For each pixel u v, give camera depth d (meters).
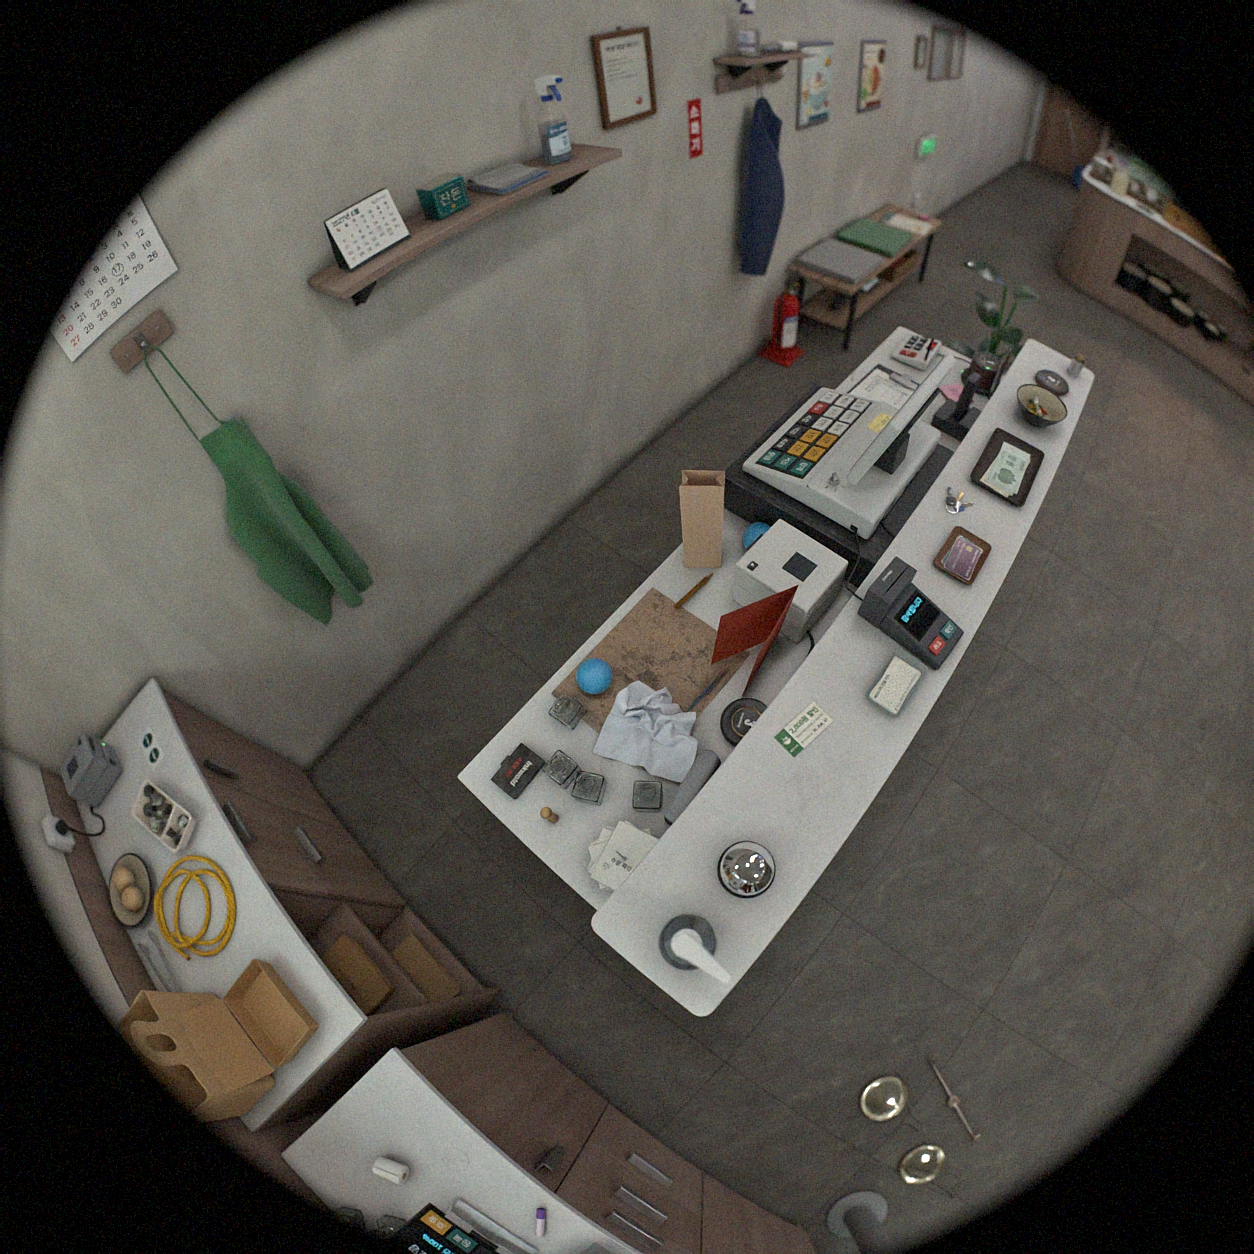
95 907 0.890
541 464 2.209
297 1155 0.739
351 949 1.242
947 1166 1.224
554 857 0.985
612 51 1.215
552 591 2.350
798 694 0.930
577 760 1.068
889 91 2.312
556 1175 0.842
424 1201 0.714
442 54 0.921
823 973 1.610
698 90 1.548
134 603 1.156
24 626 0.880
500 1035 1.341
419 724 2.111
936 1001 1.521
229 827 1.077
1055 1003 1.445
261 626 1.557
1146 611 2.094
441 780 2.001
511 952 1.705
